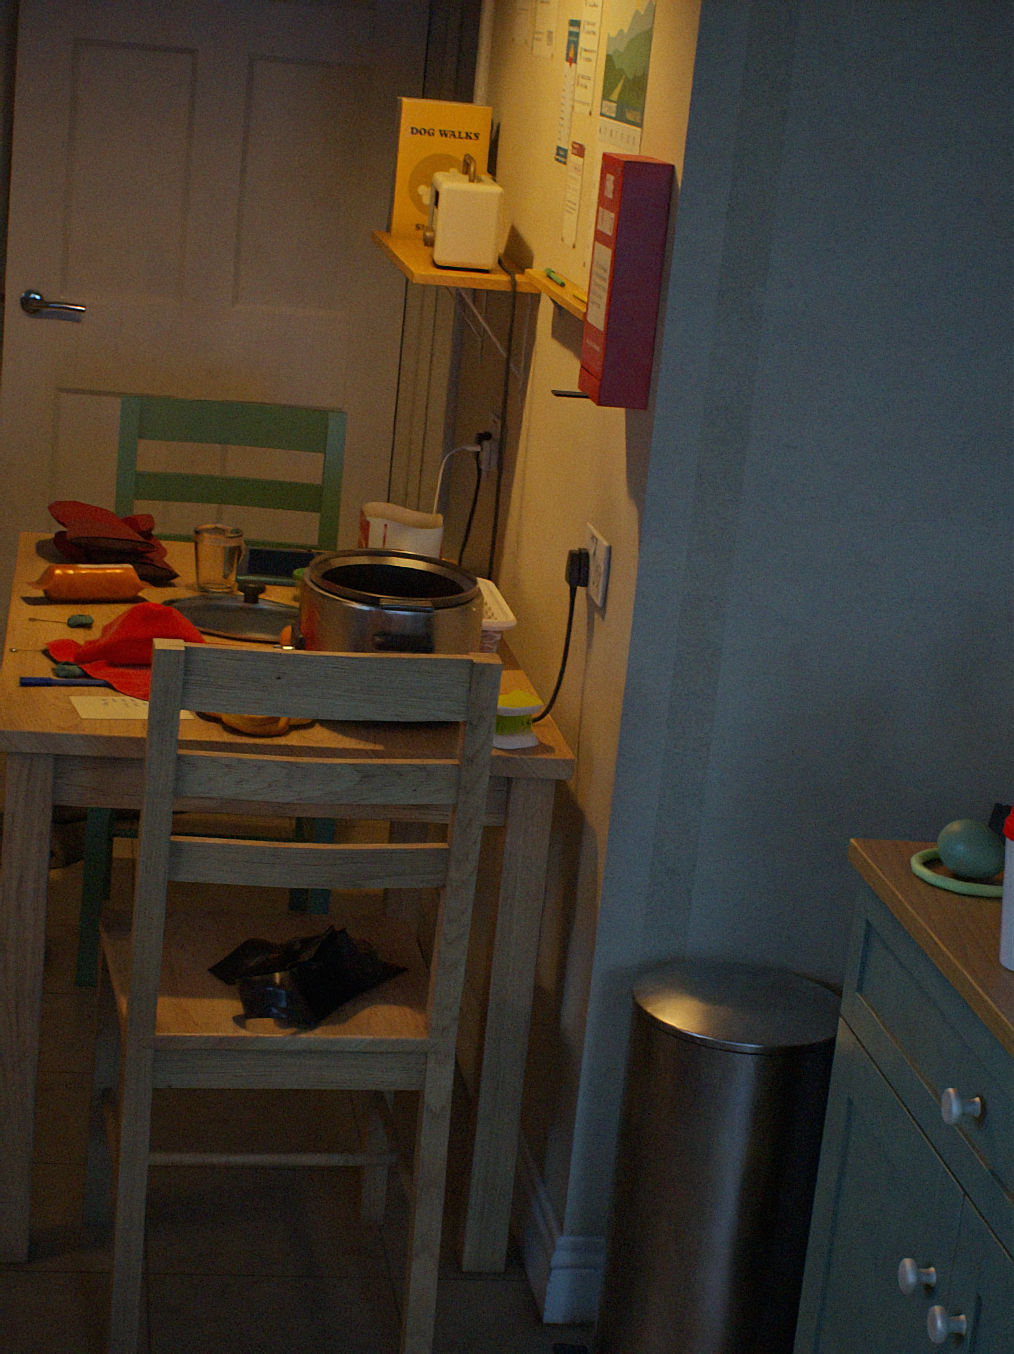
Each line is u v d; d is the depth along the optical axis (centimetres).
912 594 331.0
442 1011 321.4
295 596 416.2
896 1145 264.3
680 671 329.4
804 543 327.2
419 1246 327.2
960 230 319.3
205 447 572.8
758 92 311.4
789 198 315.3
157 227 559.0
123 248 559.2
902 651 332.9
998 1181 236.7
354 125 559.7
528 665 397.6
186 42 549.5
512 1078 354.2
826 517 326.7
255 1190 379.3
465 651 348.5
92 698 346.8
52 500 571.7
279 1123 402.3
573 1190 346.6
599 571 343.7
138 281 561.6
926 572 330.5
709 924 339.2
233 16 549.4
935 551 329.9
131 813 537.7
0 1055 343.1
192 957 340.9
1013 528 330.5
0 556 572.9
